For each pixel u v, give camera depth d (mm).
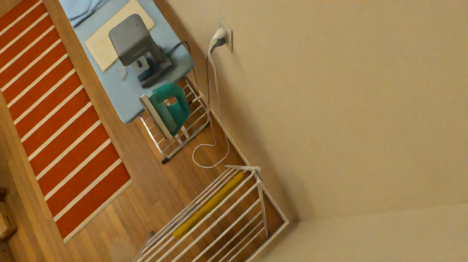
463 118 313
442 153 371
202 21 1042
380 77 408
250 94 1025
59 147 1961
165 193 1881
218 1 803
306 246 940
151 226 1828
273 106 887
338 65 487
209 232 1816
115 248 1792
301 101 696
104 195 1875
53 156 1945
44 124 2007
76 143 1968
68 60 2137
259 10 627
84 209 1851
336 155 683
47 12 2261
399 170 484
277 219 1831
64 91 2071
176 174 1911
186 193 1880
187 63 1162
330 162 736
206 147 1955
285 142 974
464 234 331
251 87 973
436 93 330
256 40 730
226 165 1795
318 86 586
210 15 929
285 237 1403
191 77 1976
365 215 707
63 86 2082
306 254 860
